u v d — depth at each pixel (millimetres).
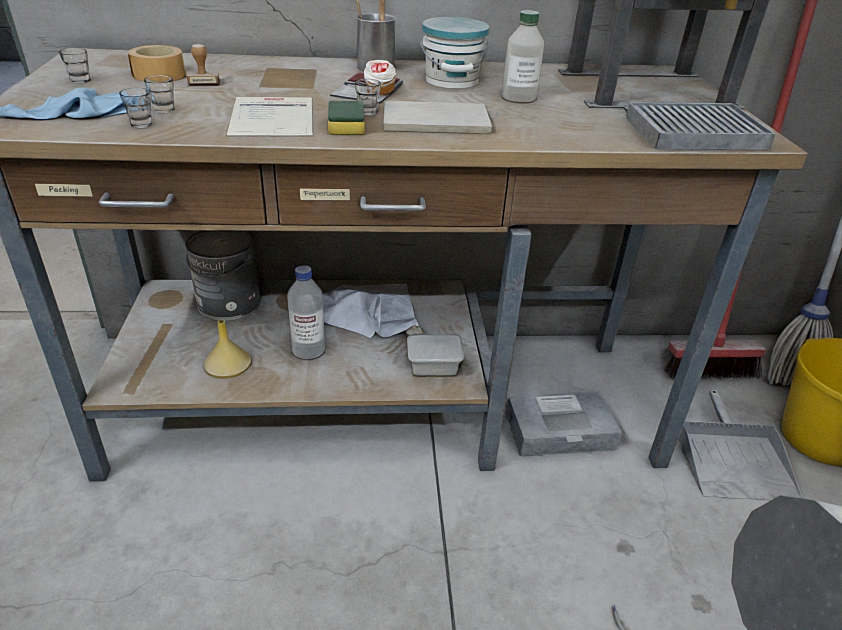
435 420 1848
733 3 1158
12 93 1301
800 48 1635
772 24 1674
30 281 1303
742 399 1977
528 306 2117
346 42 1628
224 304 1741
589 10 1510
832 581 124
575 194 1273
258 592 1411
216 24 1587
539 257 2015
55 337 1381
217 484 1637
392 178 1228
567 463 1740
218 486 1632
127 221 1243
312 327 1596
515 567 1484
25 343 2049
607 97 1387
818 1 1652
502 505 1620
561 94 1462
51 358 1411
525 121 1310
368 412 1567
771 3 1646
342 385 1578
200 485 1633
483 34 1420
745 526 146
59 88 1340
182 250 1923
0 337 2068
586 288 2006
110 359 1621
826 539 127
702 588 1465
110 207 1226
